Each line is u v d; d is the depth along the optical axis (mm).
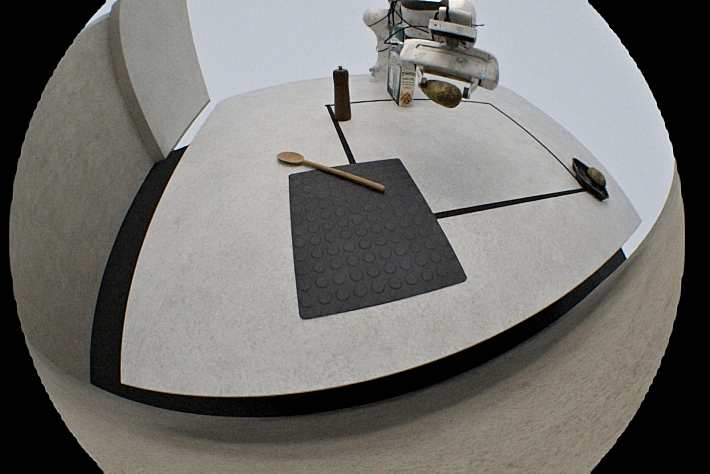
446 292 331
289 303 332
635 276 233
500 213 424
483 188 472
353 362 278
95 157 1237
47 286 538
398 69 659
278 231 415
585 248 355
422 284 339
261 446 274
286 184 495
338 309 322
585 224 398
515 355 627
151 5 997
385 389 954
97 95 1008
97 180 1310
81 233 1085
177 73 2467
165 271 367
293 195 468
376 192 464
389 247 382
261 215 442
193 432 327
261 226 424
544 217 415
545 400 132
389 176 494
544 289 314
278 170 529
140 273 364
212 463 151
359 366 274
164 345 280
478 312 307
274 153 579
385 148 569
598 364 106
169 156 2464
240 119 762
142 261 383
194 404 862
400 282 343
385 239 393
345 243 391
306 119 701
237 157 584
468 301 319
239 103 896
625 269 483
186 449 182
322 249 385
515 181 490
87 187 1163
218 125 756
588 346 181
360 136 611
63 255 814
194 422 498
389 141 591
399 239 391
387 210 433
